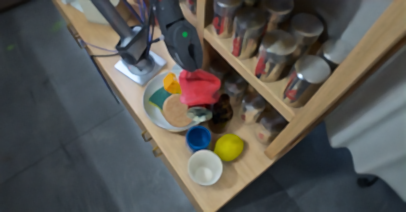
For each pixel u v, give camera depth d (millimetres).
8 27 1990
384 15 284
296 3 637
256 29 525
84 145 1531
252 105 743
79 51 1874
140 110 849
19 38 1934
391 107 445
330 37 608
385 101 455
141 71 902
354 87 476
